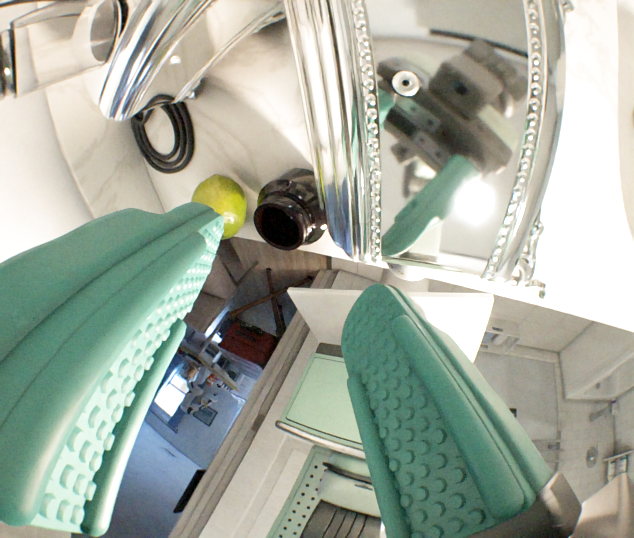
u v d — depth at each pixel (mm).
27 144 88
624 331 502
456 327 344
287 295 1987
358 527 190
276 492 639
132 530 632
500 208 52
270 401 959
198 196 180
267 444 784
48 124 103
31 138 90
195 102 161
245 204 208
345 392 339
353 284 1422
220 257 1446
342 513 218
